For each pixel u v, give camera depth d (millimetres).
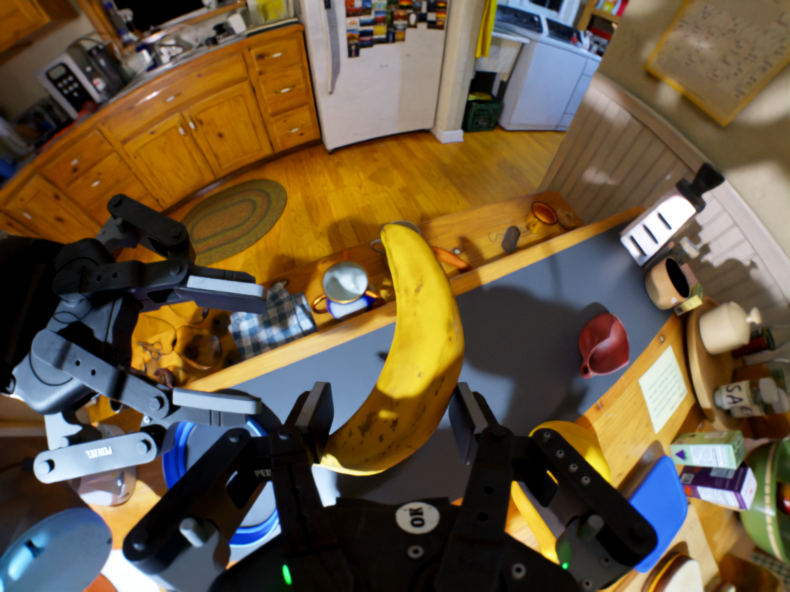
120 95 561
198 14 678
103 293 60
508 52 1130
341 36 827
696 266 470
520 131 1850
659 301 323
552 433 76
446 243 732
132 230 80
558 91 1455
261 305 107
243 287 98
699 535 152
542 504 64
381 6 728
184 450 224
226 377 278
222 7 682
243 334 567
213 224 1303
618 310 333
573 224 768
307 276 676
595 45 1363
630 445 248
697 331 293
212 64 717
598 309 332
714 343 257
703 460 172
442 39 990
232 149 1228
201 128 983
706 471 174
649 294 343
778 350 247
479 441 79
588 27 1392
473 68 1236
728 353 274
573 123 708
